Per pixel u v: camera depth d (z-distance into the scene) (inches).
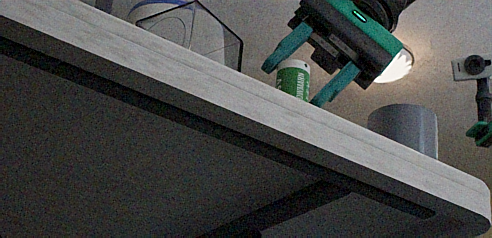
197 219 39.61
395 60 142.97
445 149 176.36
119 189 37.17
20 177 36.90
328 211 37.42
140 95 27.62
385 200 33.31
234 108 28.27
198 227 40.53
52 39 25.17
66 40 25.25
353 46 33.81
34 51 25.83
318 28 34.60
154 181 36.07
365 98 160.48
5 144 34.01
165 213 39.27
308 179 34.58
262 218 36.25
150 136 32.28
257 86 29.26
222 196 36.91
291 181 34.89
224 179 35.28
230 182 35.50
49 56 26.08
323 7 34.12
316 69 152.76
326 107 164.79
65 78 26.85
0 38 25.29
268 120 29.00
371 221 38.04
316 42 34.98
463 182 34.21
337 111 165.84
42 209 40.13
